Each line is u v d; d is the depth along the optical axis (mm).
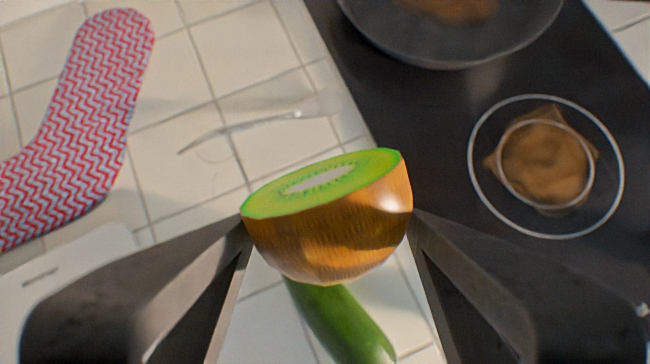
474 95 419
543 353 68
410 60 401
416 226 133
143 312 72
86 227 394
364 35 423
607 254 368
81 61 445
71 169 407
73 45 451
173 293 84
